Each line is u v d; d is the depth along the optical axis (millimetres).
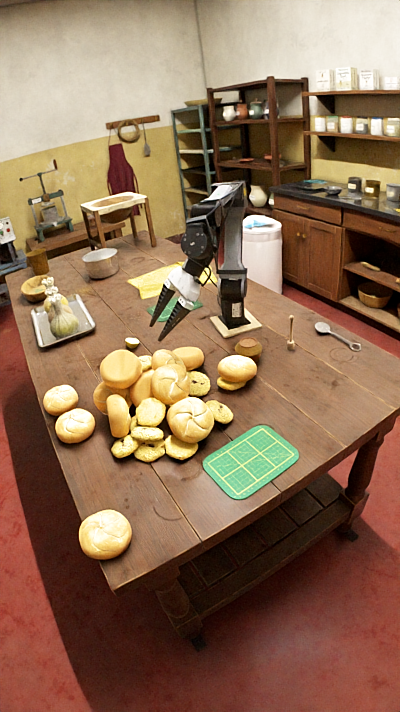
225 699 911
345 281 2595
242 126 3364
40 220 3478
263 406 880
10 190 3182
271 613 1136
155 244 1940
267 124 3130
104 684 972
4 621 1157
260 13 2489
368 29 1847
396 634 985
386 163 2303
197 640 1084
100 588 1275
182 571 1109
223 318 1211
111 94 3195
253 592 1211
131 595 1246
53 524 1530
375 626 1026
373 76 1923
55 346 1226
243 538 1184
